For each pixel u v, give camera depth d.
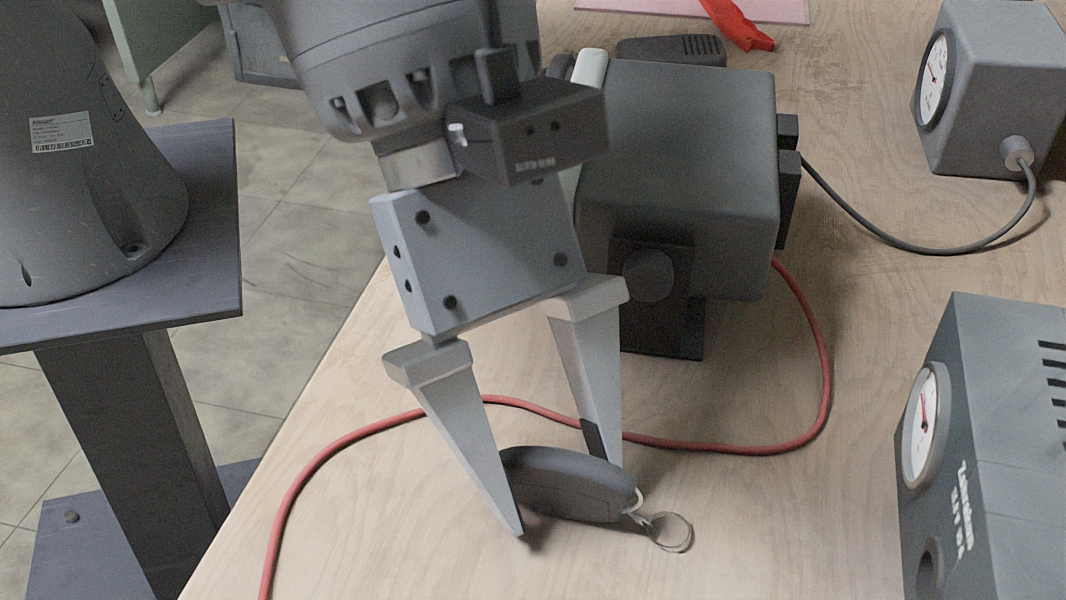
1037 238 0.590
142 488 1.054
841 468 0.451
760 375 0.499
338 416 0.476
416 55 0.331
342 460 0.455
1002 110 0.606
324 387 0.492
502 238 0.382
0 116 0.708
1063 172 0.647
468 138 0.305
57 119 0.736
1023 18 0.632
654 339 0.501
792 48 0.795
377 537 0.421
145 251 0.819
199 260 0.827
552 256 0.392
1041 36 0.611
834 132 0.690
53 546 1.402
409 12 0.326
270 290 1.871
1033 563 0.297
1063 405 0.348
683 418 0.475
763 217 0.453
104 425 0.979
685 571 0.408
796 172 0.487
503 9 0.343
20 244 0.756
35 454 1.553
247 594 0.400
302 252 1.966
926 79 0.673
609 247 0.465
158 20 2.337
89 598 1.336
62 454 1.552
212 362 1.715
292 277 1.903
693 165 0.485
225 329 1.784
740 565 0.410
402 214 0.364
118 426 0.984
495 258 0.381
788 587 0.402
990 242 0.578
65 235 0.768
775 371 0.501
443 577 0.405
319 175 2.190
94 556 1.388
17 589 1.363
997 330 0.380
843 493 0.440
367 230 2.025
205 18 2.533
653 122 0.518
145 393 0.964
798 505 0.434
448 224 0.372
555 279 0.393
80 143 0.757
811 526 0.426
